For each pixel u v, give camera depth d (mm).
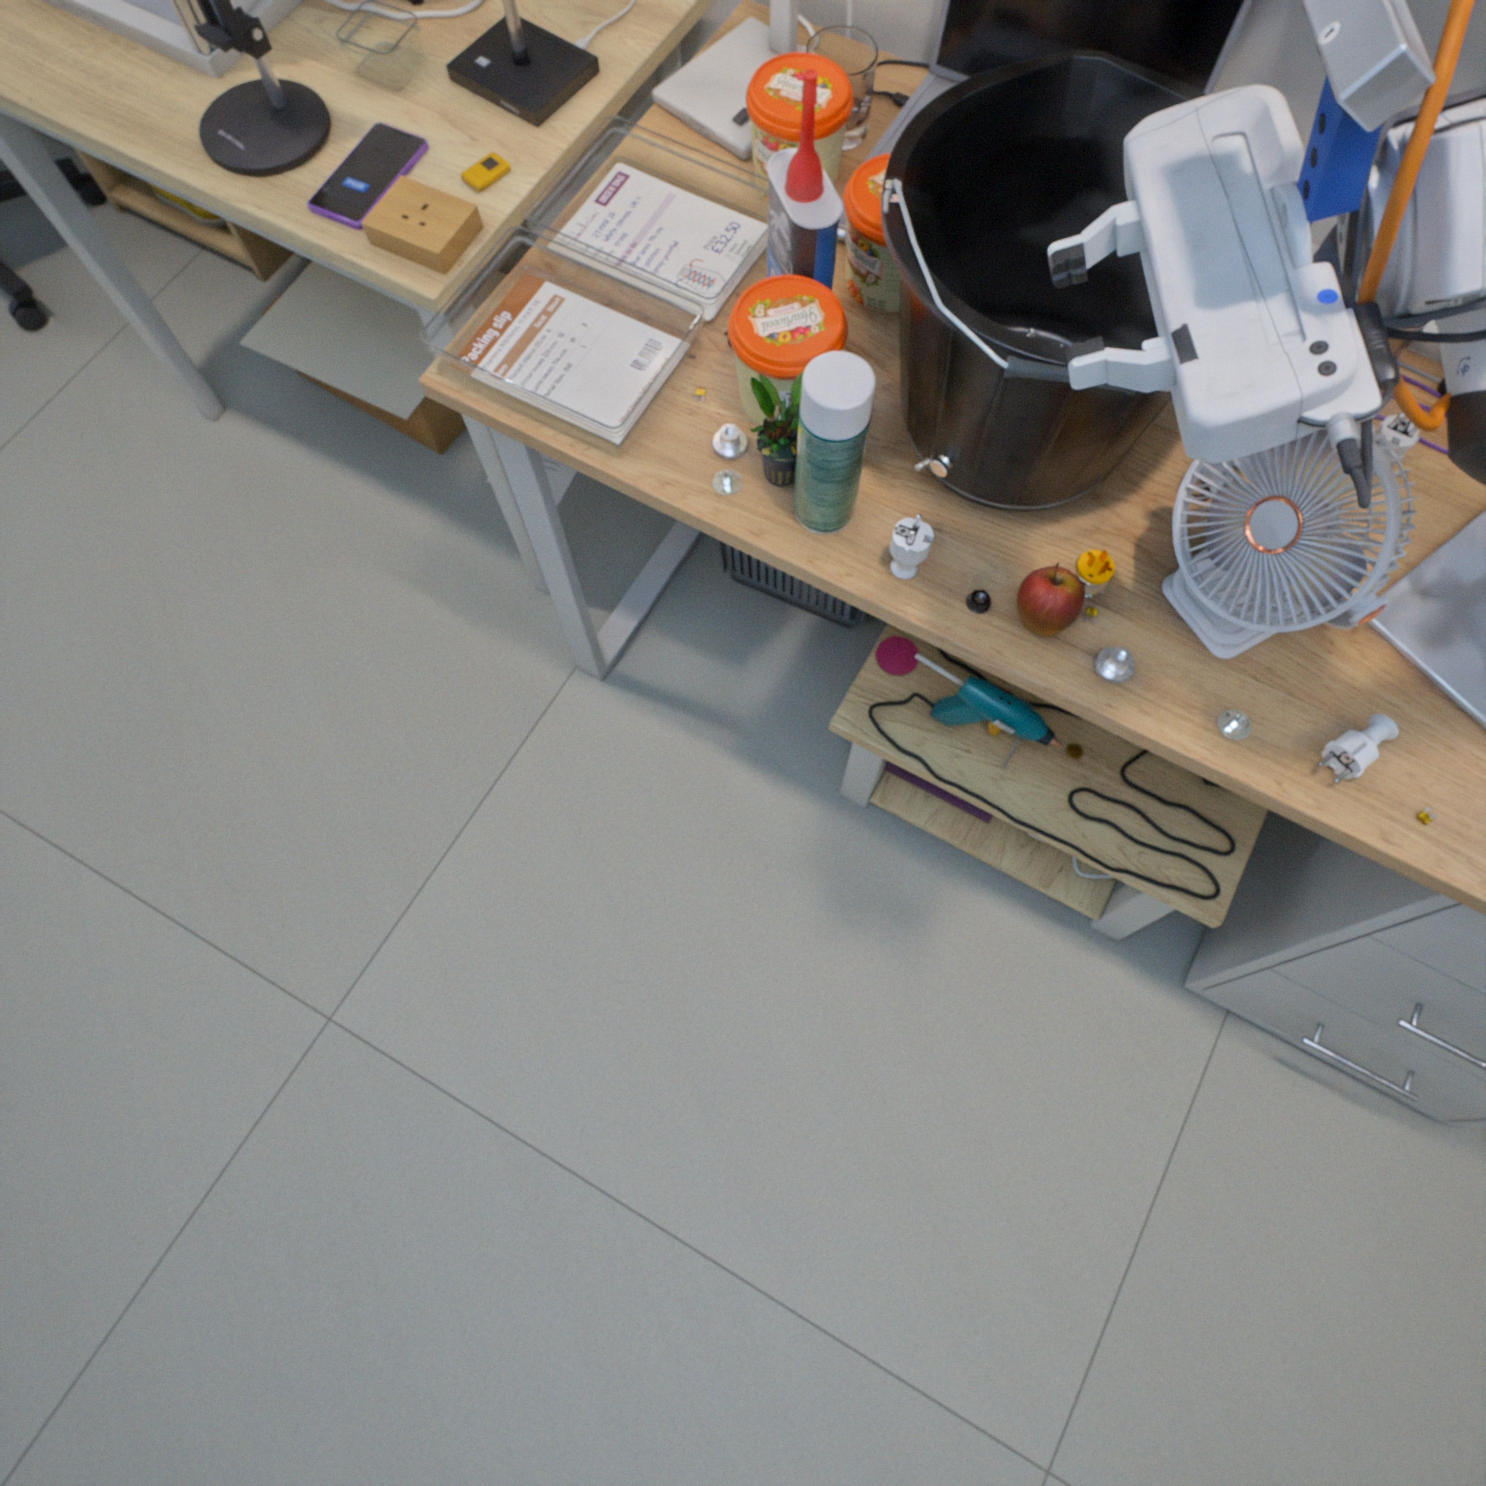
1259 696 945
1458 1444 1361
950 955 1594
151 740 1719
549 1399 1376
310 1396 1376
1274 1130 1503
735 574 1804
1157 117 529
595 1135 1497
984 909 1620
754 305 967
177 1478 1342
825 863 1647
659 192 1163
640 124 1209
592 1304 1417
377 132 1190
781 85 1074
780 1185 1473
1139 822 1318
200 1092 1516
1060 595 912
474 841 1658
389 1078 1525
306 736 1723
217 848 1652
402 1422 1366
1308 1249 1445
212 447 1934
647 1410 1372
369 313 1849
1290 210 469
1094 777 1340
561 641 1789
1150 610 977
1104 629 969
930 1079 1527
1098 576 944
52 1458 1350
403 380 1795
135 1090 1517
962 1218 1458
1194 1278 1432
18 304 1987
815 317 962
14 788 1687
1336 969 1235
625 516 1883
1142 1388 1383
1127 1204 1466
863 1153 1489
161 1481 1341
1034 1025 1556
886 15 1252
